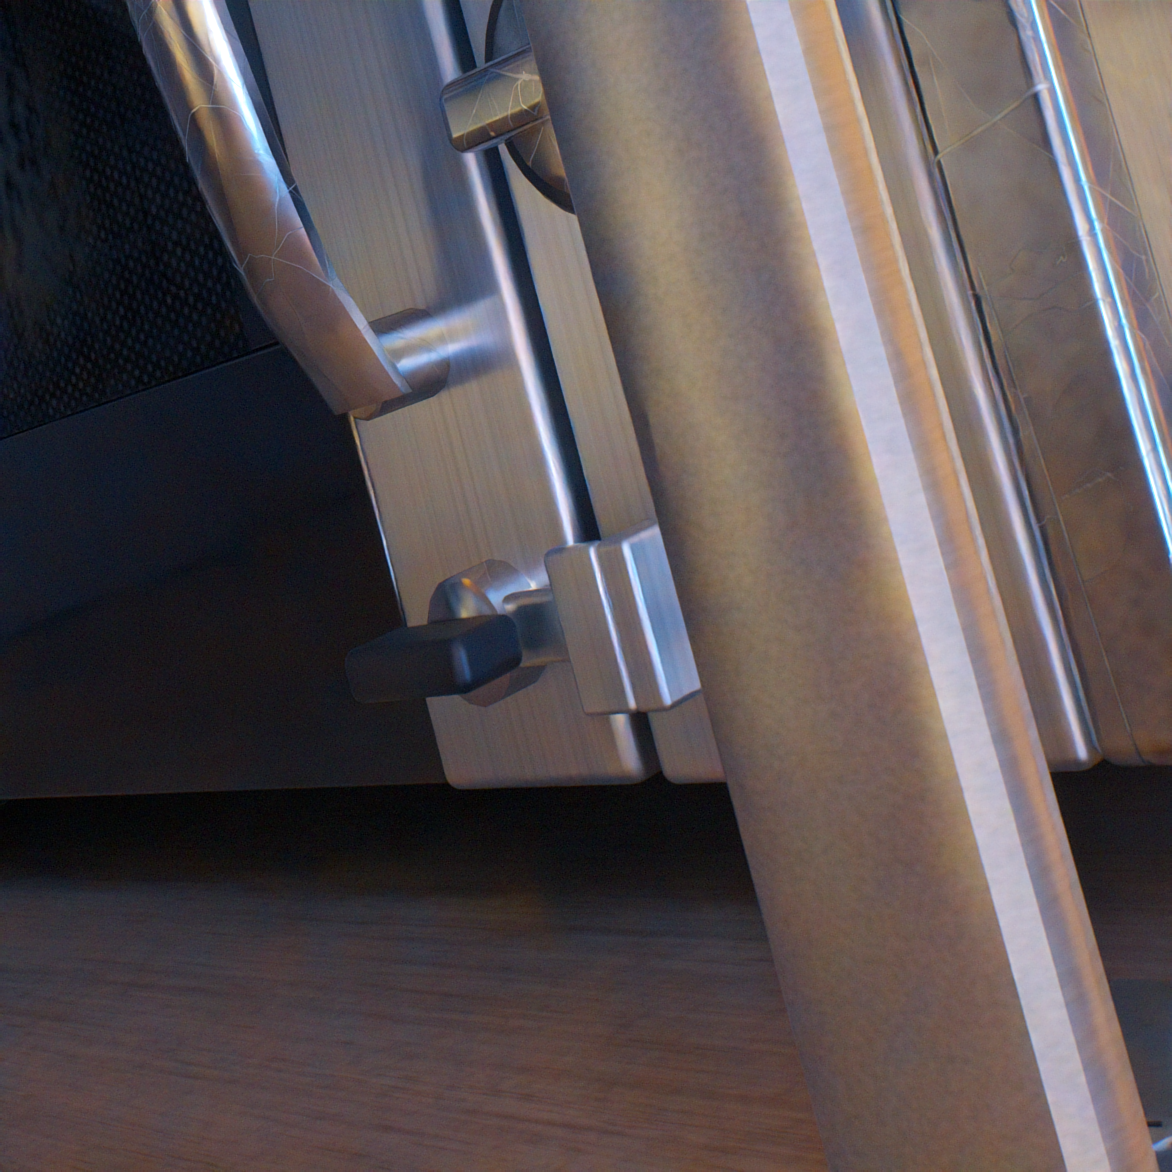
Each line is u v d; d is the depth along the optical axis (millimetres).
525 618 281
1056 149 214
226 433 344
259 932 367
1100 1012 157
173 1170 269
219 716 359
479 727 302
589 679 266
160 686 373
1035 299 218
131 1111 297
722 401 170
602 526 275
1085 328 214
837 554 163
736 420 169
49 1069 329
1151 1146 158
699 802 355
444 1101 261
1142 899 250
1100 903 254
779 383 165
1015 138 217
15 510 407
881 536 160
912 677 159
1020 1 215
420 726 315
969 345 226
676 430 174
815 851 169
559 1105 248
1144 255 216
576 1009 278
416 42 290
